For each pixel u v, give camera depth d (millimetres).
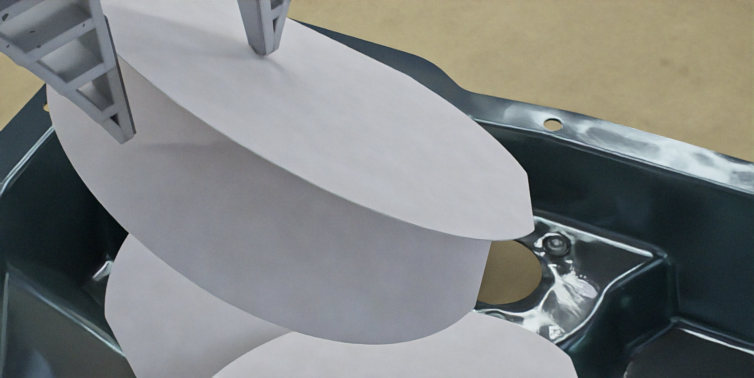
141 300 503
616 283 537
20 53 335
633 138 538
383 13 669
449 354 497
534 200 558
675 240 541
